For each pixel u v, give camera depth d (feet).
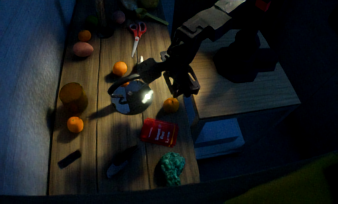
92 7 3.146
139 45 2.716
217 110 2.534
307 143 4.802
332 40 3.689
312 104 4.568
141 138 2.046
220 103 2.588
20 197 0.517
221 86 2.726
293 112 5.339
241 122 5.255
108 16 3.028
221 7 1.467
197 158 4.269
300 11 4.521
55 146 1.954
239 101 2.618
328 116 4.053
